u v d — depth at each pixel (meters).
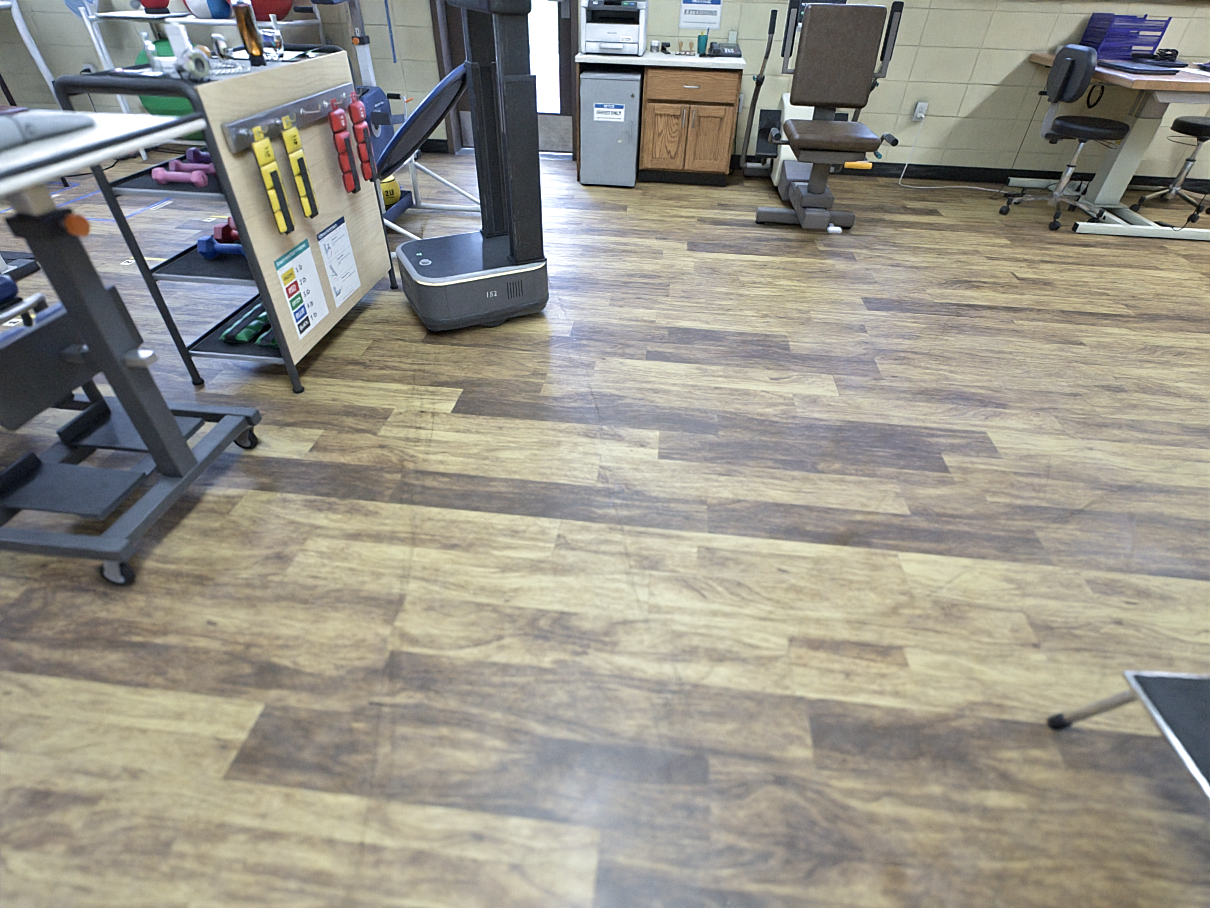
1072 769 1.184
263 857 1.036
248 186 1.783
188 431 1.689
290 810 1.093
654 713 1.252
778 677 1.323
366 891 1.001
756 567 1.565
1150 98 3.594
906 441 2.002
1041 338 2.599
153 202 3.720
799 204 3.410
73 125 1.177
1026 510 1.757
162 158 4.515
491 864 1.036
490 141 2.455
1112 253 3.430
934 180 4.559
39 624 1.381
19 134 1.082
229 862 1.029
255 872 1.018
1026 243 3.525
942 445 1.990
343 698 1.261
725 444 1.966
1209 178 4.378
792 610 1.462
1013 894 1.020
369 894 0.998
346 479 1.790
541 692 1.282
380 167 2.868
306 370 2.255
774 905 1.000
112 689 1.264
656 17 4.134
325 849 1.047
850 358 2.424
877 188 4.352
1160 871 1.052
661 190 4.182
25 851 1.034
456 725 1.222
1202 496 1.824
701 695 1.286
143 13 4.114
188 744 1.180
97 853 1.034
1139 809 1.130
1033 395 2.242
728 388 2.229
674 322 2.633
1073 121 3.551
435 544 1.599
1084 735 1.238
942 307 2.818
